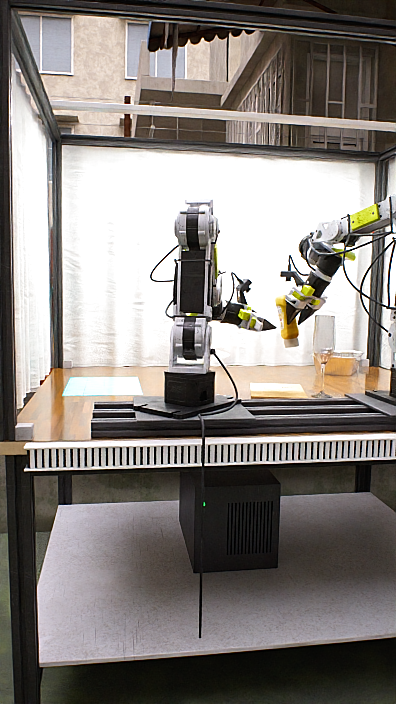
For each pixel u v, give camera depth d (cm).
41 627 120.9
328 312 205.7
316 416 108.5
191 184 192.4
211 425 104.6
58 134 170.9
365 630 121.6
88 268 189.8
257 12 96.1
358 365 191.4
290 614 127.6
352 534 170.6
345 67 311.7
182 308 112.6
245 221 197.1
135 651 113.4
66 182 186.2
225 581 141.9
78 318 190.9
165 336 197.1
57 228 183.0
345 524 178.0
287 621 124.8
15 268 121.5
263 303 202.2
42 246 167.9
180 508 175.1
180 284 112.7
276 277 199.6
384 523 179.0
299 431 107.3
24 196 137.8
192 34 335.1
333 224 134.0
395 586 140.2
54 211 181.6
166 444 99.2
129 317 194.6
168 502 194.6
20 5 90.9
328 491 238.4
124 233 190.2
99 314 192.8
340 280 204.2
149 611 128.0
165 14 93.8
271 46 348.0
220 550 146.0
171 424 103.3
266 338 203.3
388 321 199.1
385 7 308.1
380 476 241.4
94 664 142.8
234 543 146.3
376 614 127.8
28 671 104.5
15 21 96.8
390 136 305.7
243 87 424.1
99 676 138.3
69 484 190.2
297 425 107.7
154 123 575.2
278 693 133.3
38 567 192.7
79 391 146.5
